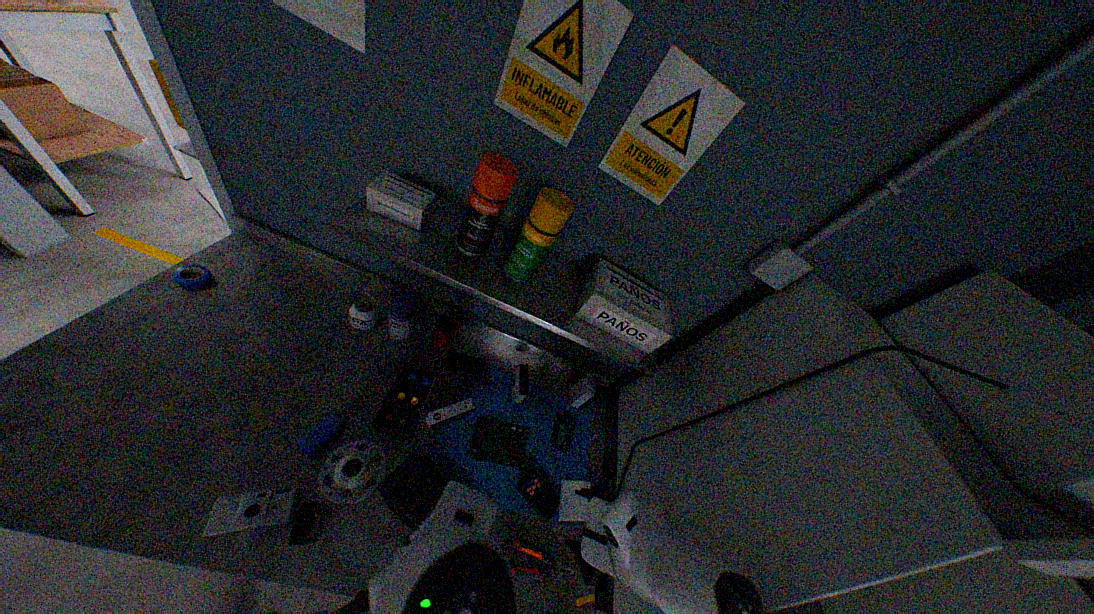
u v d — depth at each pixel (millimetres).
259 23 457
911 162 459
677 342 870
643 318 584
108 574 822
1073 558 241
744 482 535
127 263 1283
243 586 929
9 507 397
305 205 717
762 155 490
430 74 478
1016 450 421
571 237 671
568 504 780
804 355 539
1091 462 364
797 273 598
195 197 1607
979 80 378
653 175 540
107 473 457
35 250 1142
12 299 1045
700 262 665
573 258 713
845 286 648
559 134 514
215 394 579
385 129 555
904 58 376
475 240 542
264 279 755
